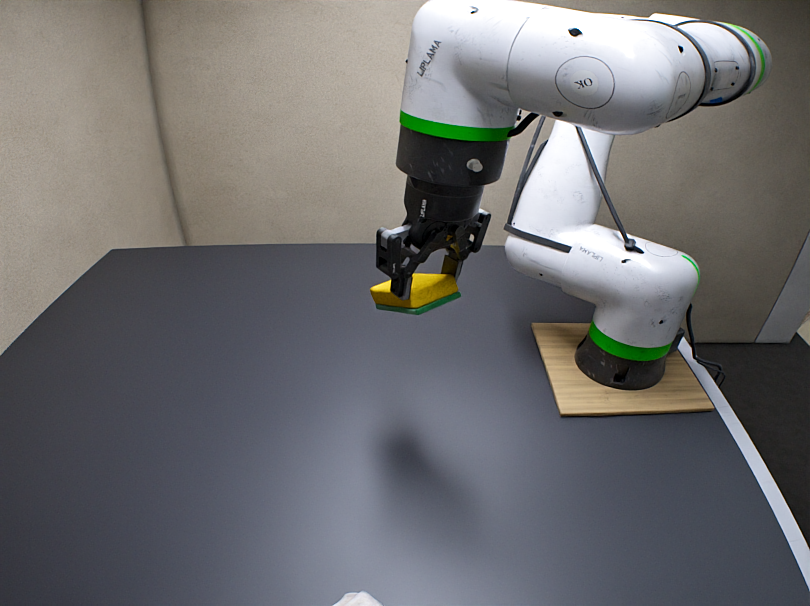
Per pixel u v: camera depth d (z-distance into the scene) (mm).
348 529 545
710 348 2152
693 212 1715
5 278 887
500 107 374
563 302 991
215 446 650
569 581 479
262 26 1289
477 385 772
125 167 1344
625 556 502
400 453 651
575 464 631
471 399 744
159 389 747
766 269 1876
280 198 1720
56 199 1039
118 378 766
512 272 1099
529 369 806
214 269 1105
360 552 517
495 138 398
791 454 1553
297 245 1214
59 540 487
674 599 444
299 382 773
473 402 739
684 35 301
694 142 1521
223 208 1743
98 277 1081
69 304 973
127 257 1174
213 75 1396
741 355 2102
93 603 422
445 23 325
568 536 533
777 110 1395
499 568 499
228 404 724
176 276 1078
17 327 934
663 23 304
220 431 675
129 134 1331
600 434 678
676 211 1717
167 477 596
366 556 513
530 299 999
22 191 908
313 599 461
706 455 632
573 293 737
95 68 1074
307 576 486
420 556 514
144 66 1323
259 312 947
